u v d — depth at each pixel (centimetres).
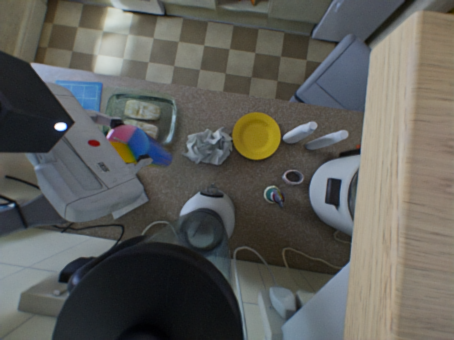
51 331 20.4
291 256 45.1
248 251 45.2
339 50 59.4
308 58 144.6
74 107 17.7
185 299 9.4
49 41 145.8
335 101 68.8
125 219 45.8
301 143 47.2
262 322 26.2
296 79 143.3
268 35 146.1
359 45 56.0
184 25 146.8
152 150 25.0
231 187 46.4
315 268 44.9
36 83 10.3
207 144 45.4
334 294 14.0
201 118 47.8
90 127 17.8
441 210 5.6
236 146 45.5
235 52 145.0
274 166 46.8
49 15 147.5
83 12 147.7
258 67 144.1
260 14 135.2
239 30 146.5
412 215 5.6
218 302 9.4
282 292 27.9
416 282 5.4
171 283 9.5
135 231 45.5
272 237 45.4
